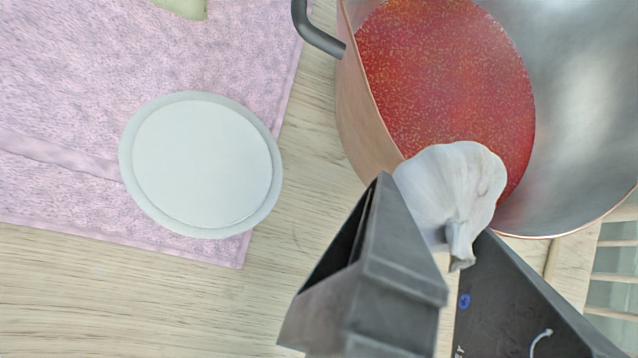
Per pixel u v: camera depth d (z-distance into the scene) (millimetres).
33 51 300
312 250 373
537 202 383
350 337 70
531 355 123
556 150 411
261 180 306
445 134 401
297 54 361
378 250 84
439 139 398
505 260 153
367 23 368
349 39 232
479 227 156
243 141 301
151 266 324
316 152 373
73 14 307
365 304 78
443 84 399
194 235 295
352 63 244
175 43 326
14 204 294
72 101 304
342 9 227
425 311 85
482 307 154
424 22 390
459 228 144
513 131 432
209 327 341
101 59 310
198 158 290
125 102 314
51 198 299
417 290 83
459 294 172
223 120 296
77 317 308
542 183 403
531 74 434
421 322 83
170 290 329
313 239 373
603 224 1547
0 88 294
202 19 324
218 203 295
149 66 320
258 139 305
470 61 410
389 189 138
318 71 373
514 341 132
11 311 298
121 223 313
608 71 374
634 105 355
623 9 361
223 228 302
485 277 160
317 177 374
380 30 373
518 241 464
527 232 308
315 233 374
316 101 373
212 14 336
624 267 1357
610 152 357
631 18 359
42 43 301
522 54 430
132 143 280
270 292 359
